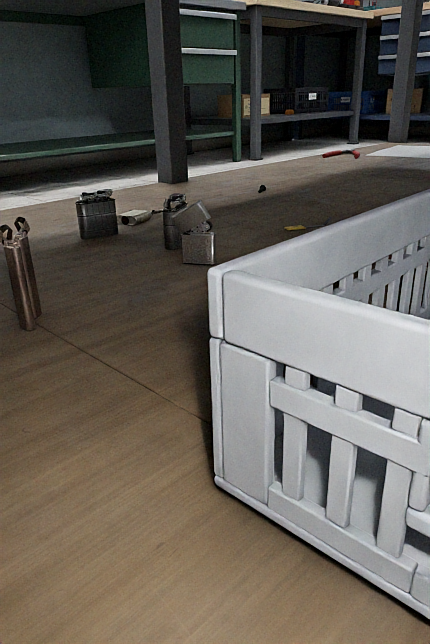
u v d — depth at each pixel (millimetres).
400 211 297
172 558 219
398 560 180
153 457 281
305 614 194
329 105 4432
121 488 259
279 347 185
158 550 224
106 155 3281
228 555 220
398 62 1715
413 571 177
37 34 2787
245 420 211
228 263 202
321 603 198
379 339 155
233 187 1060
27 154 2260
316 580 208
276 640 185
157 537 230
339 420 176
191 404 327
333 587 204
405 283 341
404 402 156
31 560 221
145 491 257
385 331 153
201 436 297
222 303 200
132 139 2762
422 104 4339
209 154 3604
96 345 409
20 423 314
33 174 2933
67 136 3065
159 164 1134
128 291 519
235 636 187
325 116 3624
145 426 307
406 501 170
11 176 2885
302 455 198
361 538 189
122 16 2637
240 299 190
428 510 167
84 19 2862
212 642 185
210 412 319
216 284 197
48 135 2982
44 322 453
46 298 507
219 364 212
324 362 172
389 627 189
